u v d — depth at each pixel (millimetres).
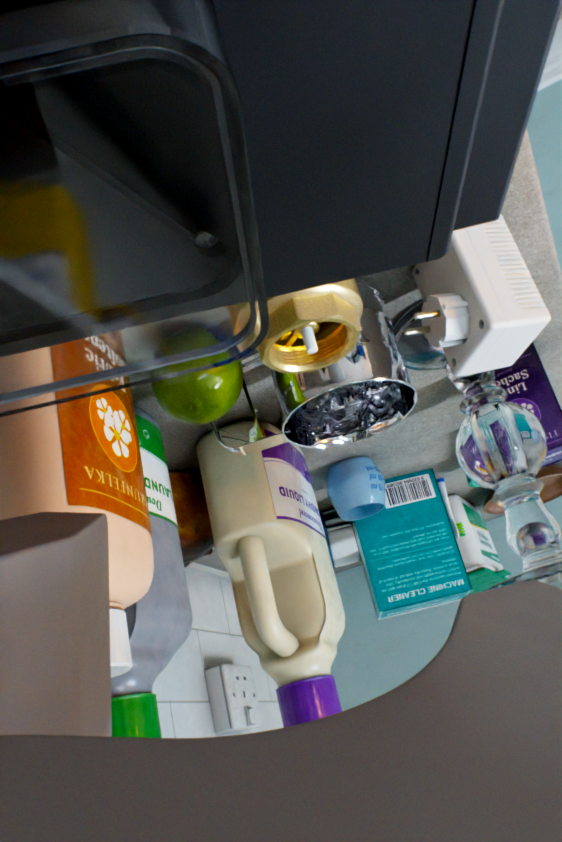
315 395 545
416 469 1005
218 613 1178
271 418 774
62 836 53
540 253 615
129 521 440
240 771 60
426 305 541
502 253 534
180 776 59
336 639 759
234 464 738
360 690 1333
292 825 55
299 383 559
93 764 60
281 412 587
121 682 561
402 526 983
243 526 713
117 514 428
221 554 739
